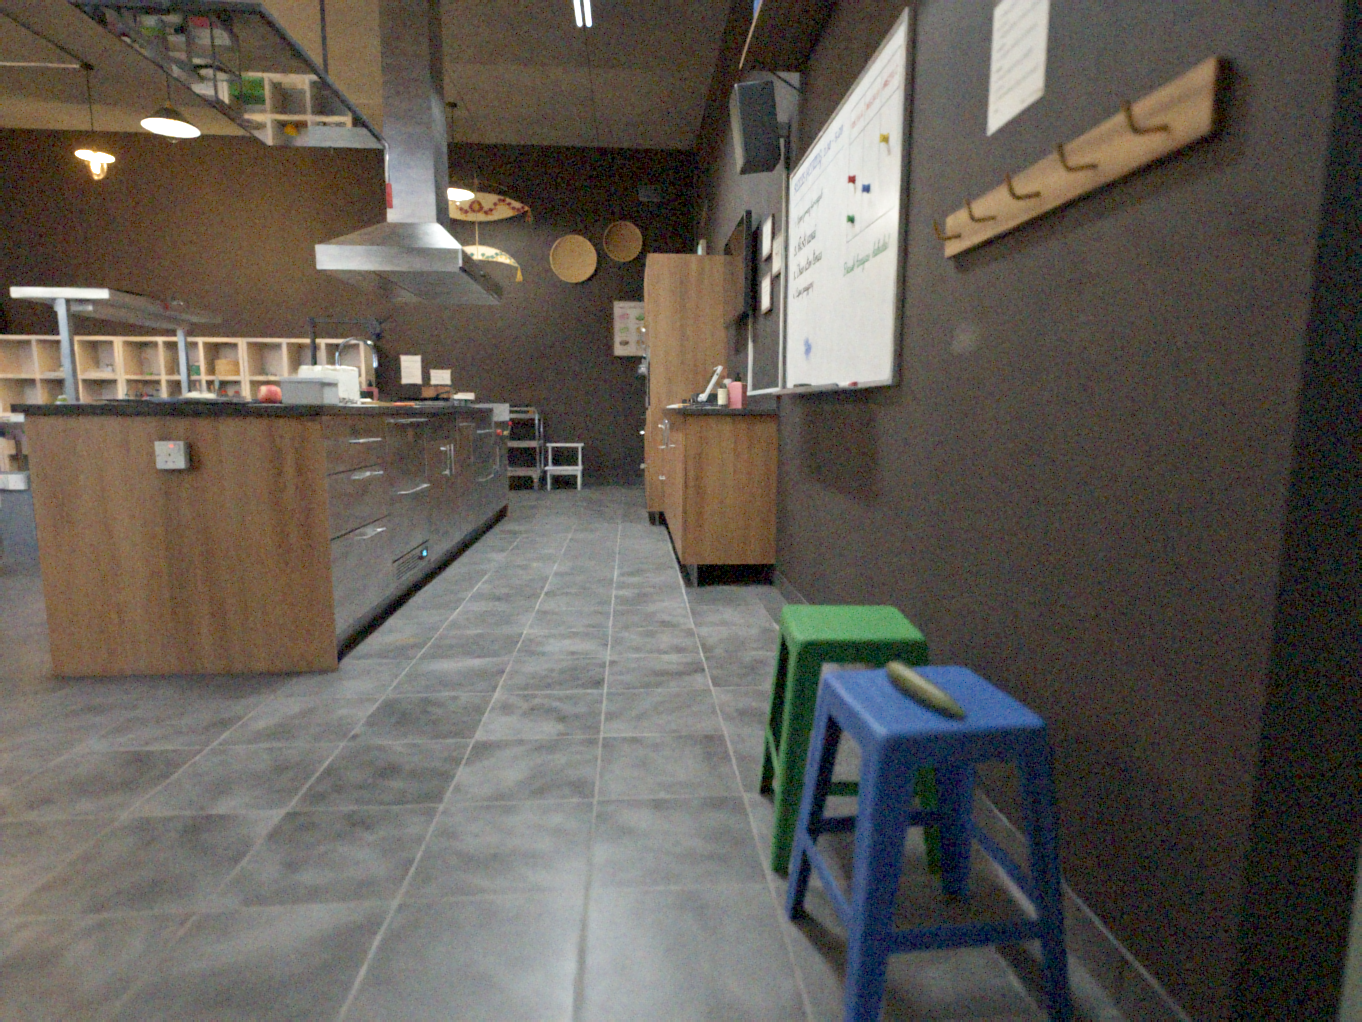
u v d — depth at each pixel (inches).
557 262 335.28
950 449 68.86
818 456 117.12
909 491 79.04
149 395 324.15
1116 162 43.98
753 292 176.64
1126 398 44.43
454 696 93.79
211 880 57.11
